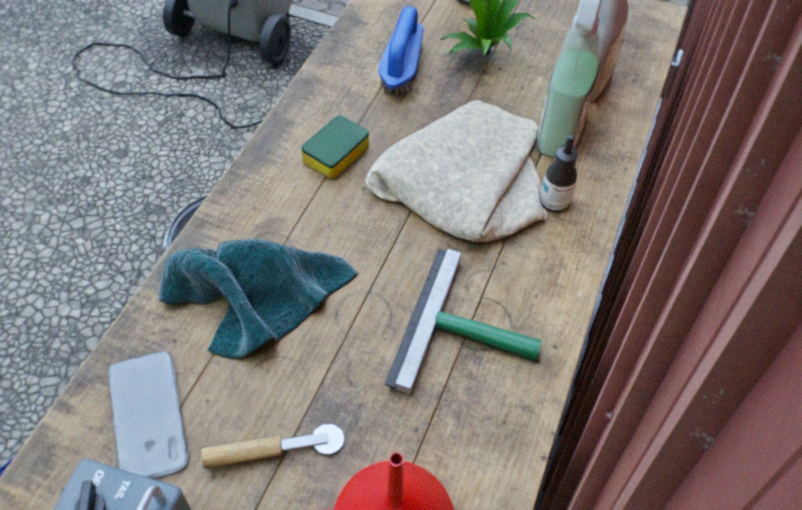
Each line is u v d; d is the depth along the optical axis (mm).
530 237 1159
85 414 984
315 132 1284
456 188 1154
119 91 2595
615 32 1237
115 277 2167
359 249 1142
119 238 2248
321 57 1393
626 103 1332
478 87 1352
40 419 1914
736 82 704
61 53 2723
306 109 1315
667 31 1447
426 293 1081
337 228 1165
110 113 2550
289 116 1305
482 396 1004
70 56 2715
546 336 1058
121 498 844
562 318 1075
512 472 945
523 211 1159
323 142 1224
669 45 1424
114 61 2702
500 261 1132
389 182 1172
